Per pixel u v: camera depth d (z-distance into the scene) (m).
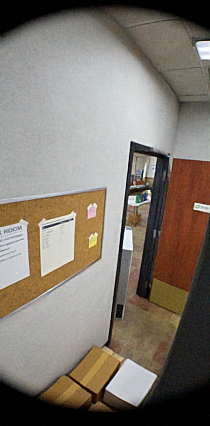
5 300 0.689
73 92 0.768
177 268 2.218
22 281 0.746
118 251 1.512
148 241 2.394
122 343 1.853
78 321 1.218
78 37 0.702
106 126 1.019
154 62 1.283
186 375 0.072
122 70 1.021
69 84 0.738
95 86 0.871
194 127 2.067
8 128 0.578
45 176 0.751
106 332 1.701
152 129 1.564
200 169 1.890
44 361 0.985
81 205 0.969
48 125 0.706
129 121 1.215
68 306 1.082
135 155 11.351
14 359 0.784
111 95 0.992
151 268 2.572
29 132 0.646
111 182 1.190
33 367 0.910
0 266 0.647
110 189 1.199
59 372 1.148
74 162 0.873
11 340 0.755
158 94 1.523
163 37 0.958
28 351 0.859
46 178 0.758
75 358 1.298
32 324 0.854
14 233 0.672
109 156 1.108
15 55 0.520
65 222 0.893
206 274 0.061
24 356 0.840
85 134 0.893
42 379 0.998
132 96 1.178
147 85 1.321
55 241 0.864
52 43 0.615
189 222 2.048
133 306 2.421
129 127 1.232
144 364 1.622
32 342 0.874
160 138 1.772
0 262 0.644
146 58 1.223
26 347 0.843
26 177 0.679
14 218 0.661
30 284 0.786
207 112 1.955
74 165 0.877
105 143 1.046
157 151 1.637
